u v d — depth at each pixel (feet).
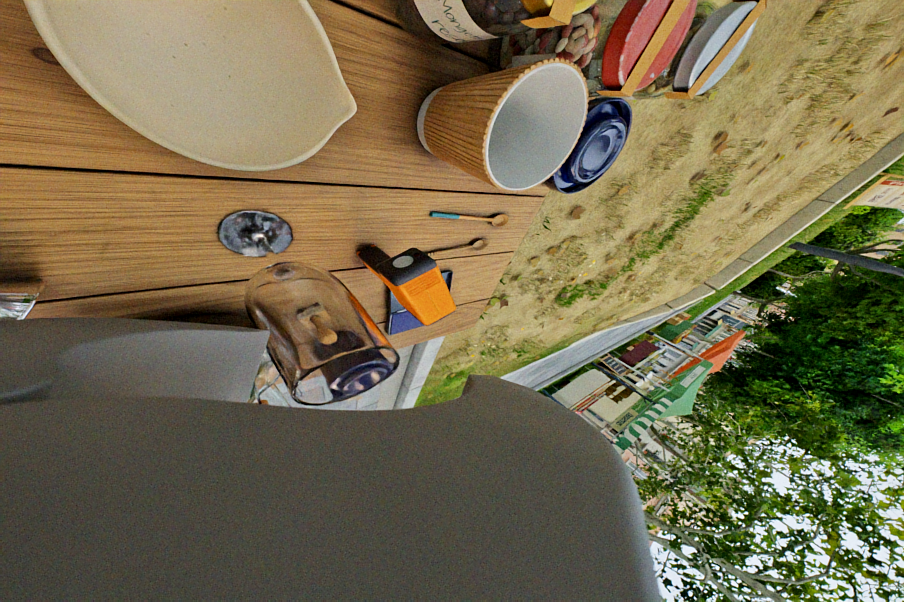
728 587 18.591
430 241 1.258
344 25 0.625
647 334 38.477
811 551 19.311
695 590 21.774
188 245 0.784
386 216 1.044
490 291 1.899
